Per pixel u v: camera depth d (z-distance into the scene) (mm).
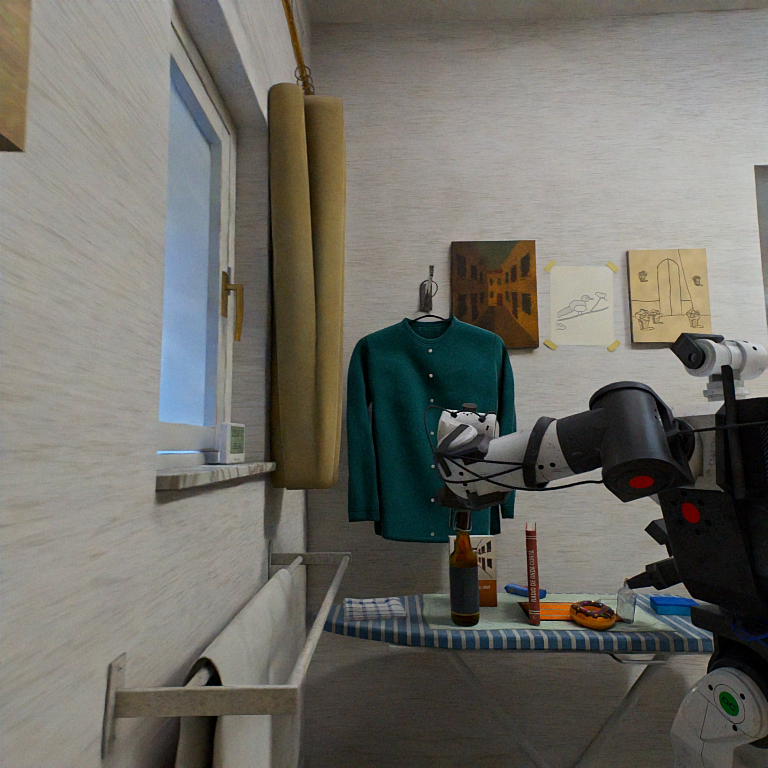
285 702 510
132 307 555
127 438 542
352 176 1789
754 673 777
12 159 387
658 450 722
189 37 921
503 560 1638
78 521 459
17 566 387
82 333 466
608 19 1842
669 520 854
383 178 1787
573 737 1579
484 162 1789
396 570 1639
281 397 1119
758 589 740
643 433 740
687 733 863
